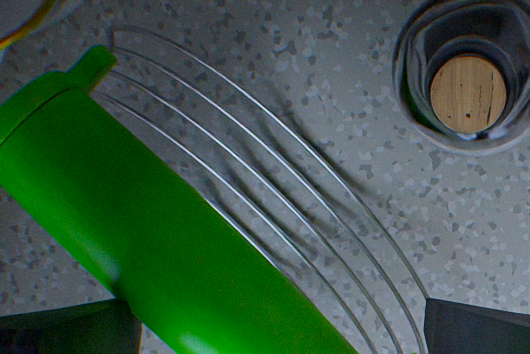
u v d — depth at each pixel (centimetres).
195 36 28.6
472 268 31.0
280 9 28.2
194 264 21.6
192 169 30.1
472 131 19.4
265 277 22.6
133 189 21.3
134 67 29.0
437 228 30.6
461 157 29.7
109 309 20.6
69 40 28.8
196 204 22.2
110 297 31.9
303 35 28.5
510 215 30.3
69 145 20.9
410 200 30.3
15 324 17.2
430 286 31.3
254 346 22.1
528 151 29.5
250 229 30.8
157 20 28.5
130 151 21.6
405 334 32.0
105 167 21.1
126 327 22.1
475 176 29.9
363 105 29.2
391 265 31.1
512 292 31.3
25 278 31.7
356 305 31.7
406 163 29.8
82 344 18.9
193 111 29.5
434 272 31.1
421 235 30.7
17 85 29.3
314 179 30.1
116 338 21.4
